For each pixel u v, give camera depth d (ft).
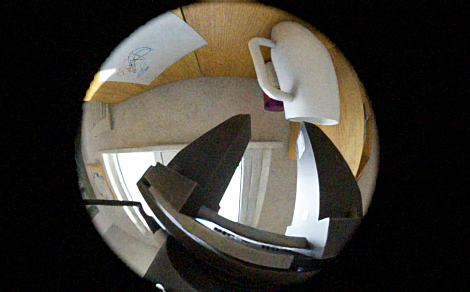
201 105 1.099
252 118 1.185
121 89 0.529
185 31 0.225
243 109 1.150
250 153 1.627
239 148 0.218
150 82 0.717
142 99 0.966
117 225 1.767
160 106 1.039
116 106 0.880
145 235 1.789
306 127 0.170
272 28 0.193
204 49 0.450
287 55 0.217
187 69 0.699
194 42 0.351
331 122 0.305
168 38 0.238
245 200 1.865
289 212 1.737
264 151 1.540
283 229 1.956
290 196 1.586
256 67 0.273
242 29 0.253
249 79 1.053
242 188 1.781
